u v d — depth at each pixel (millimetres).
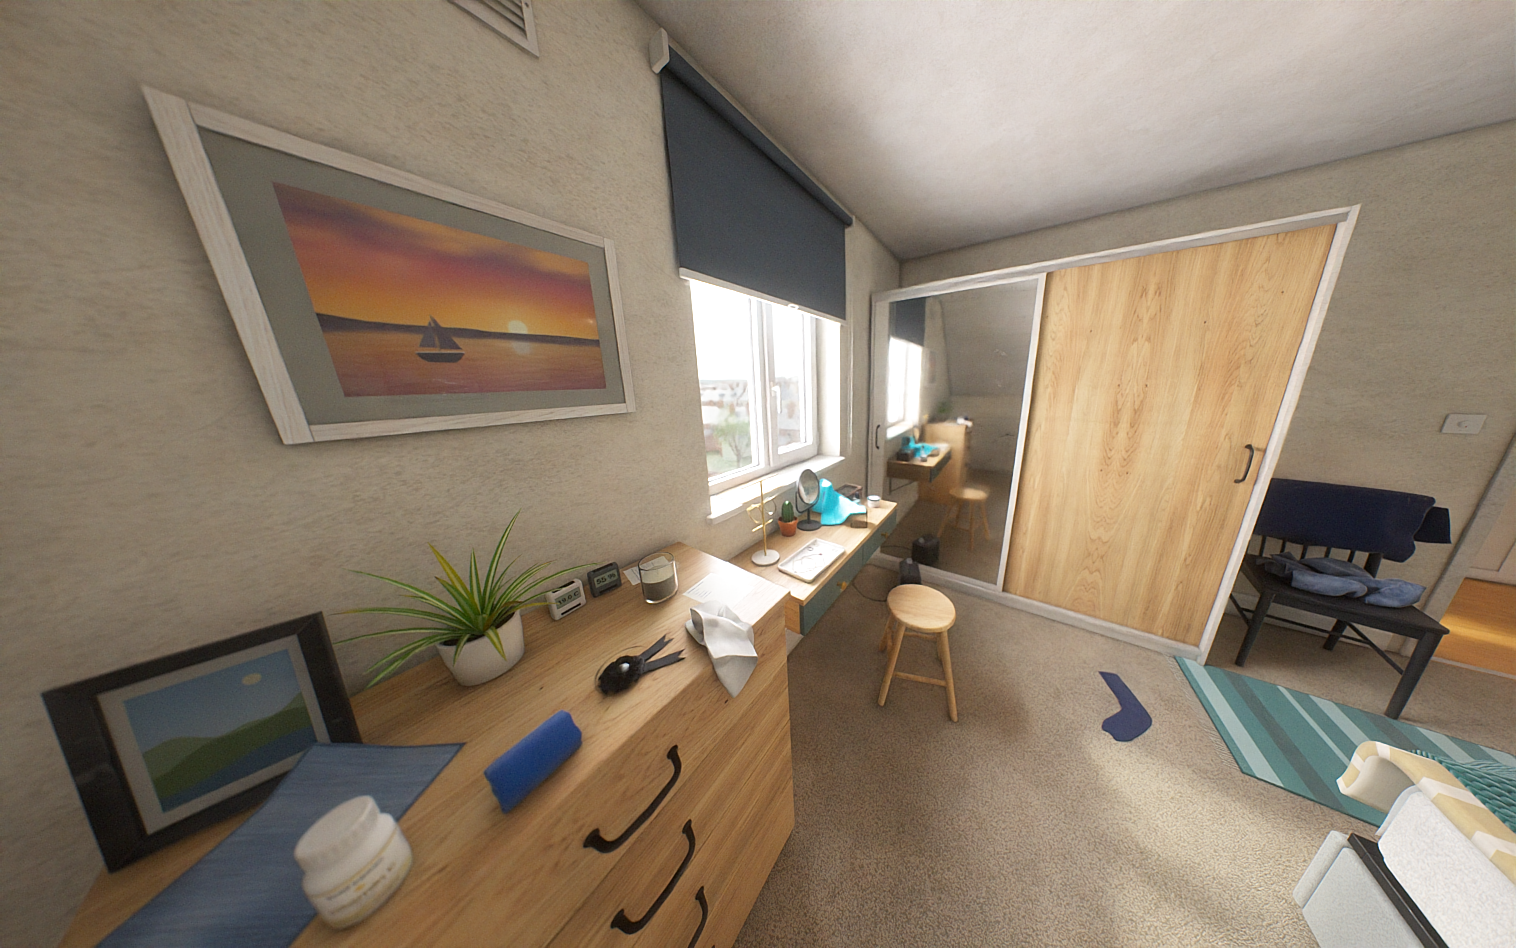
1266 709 1253
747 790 703
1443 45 842
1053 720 1265
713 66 889
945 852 911
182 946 256
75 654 333
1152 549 1513
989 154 1276
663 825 508
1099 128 1141
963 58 883
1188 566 1450
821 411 1925
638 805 464
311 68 411
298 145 399
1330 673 1394
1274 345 1184
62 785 333
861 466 2231
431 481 552
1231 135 1174
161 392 358
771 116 1070
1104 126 1132
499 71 560
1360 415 1414
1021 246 2007
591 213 711
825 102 1021
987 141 1204
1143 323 1378
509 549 656
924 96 1005
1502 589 1864
